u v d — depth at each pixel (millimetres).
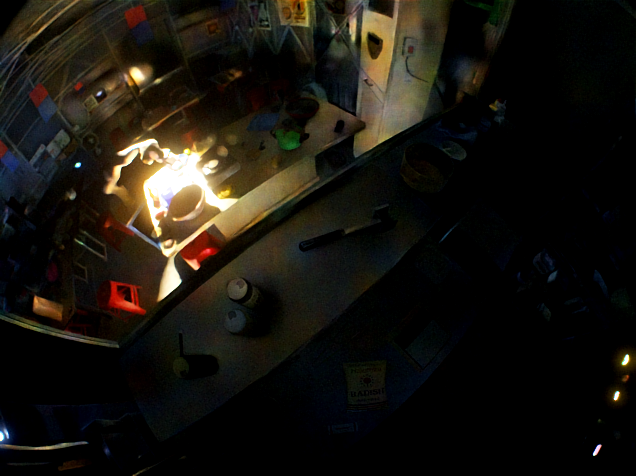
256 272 558
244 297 407
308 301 524
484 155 756
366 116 1730
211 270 554
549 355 1422
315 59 2202
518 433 1111
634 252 432
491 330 1634
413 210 631
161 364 442
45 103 631
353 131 1650
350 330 910
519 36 568
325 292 533
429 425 1321
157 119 2056
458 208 2118
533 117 924
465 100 939
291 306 520
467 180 688
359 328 912
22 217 1391
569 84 536
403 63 1031
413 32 827
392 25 816
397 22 773
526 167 1210
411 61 1016
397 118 1448
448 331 883
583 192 691
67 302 1007
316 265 564
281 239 597
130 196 1530
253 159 1529
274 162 1422
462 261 1178
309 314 511
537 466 606
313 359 859
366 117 1752
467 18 1370
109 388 433
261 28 2363
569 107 636
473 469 1030
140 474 468
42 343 170
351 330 910
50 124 1362
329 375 828
